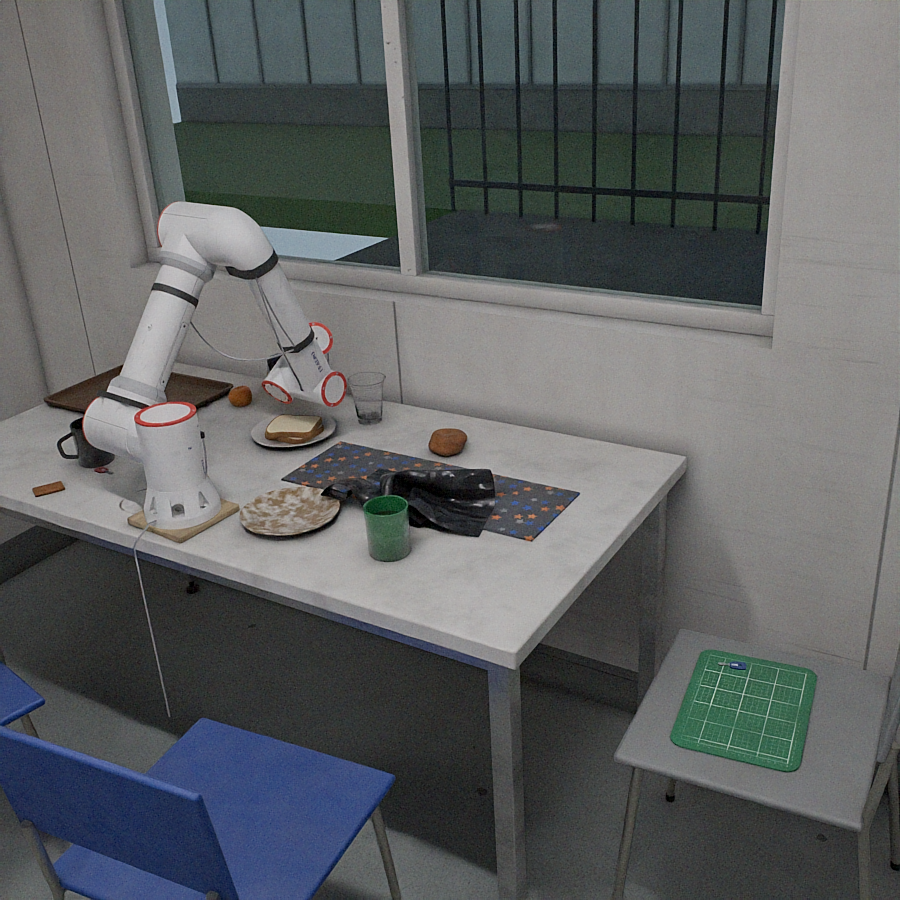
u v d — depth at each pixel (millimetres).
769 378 2054
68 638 3022
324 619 3039
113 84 2751
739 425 2128
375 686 2738
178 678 2818
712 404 2141
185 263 2048
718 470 2193
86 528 2079
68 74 2741
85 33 2652
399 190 2422
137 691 2775
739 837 2201
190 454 1961
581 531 1920
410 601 1738
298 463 2260
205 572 1991
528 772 2414
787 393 2047
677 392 2172
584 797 2332
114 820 1404
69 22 2666
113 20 2678
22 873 2220
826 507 2098
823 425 2034
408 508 1852
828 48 1768
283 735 2581
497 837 1832
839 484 2065
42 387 3327
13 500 2183
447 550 1884
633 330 2178
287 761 1824
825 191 1861
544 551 1862
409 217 2437
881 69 1739
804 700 1892
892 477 2003
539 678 2703
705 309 2142
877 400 1959
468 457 2240
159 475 1958
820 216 1883
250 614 3084
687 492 2254
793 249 1931
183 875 1405
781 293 1975
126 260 2908
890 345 1907
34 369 3289
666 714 1882
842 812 1645
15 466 2328
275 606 3116
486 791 2366
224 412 2554
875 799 1614
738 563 2257
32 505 2152
